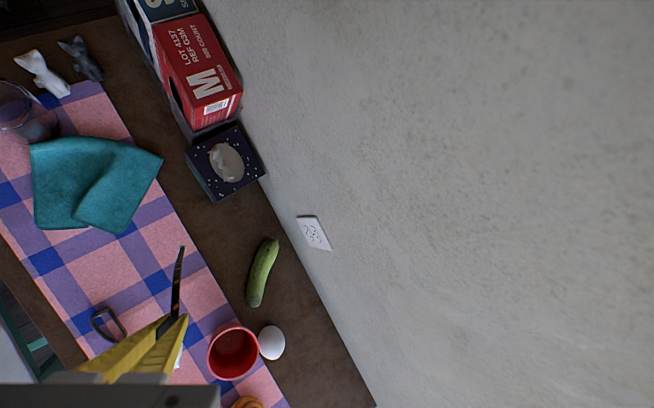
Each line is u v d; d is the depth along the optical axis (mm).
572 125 167
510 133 197
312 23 308
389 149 304
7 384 165
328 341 861
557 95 166
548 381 276
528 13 159
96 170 662
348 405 880
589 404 250
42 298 627
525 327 267
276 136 540
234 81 531
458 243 287
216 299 750
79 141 638
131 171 684
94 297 657
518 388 317
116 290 673
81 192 648
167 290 709
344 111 336
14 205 611
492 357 328
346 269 571
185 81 501
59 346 636
